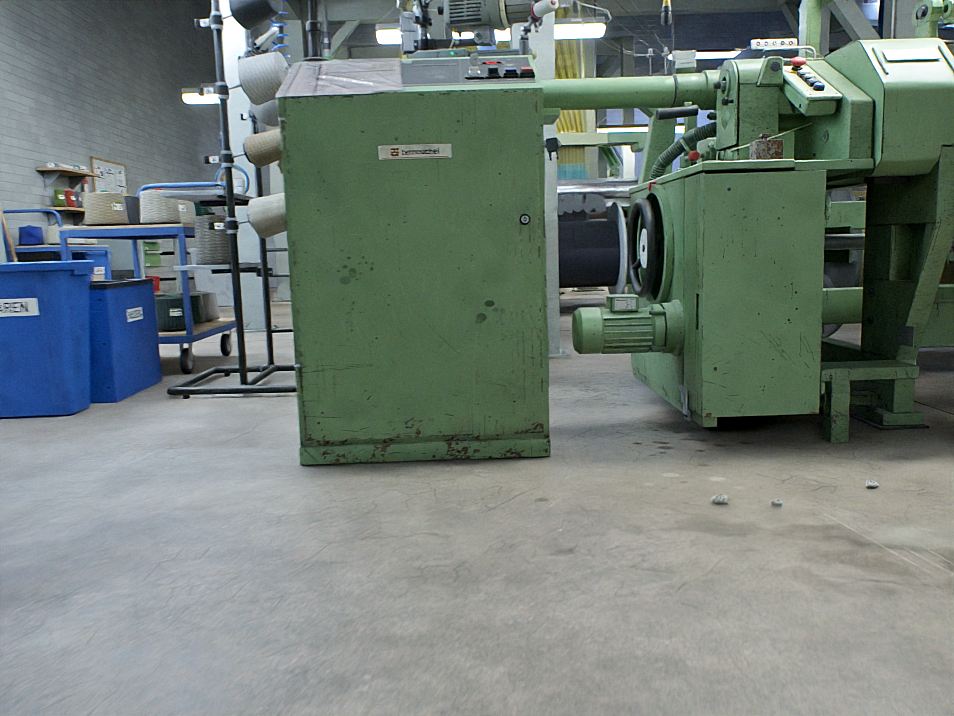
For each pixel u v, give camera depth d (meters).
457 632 1.129
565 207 5.862
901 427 2.217
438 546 1.458
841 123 2.023
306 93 1.918
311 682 1.010
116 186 8.352
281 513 1.672
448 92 1.926
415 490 1.802
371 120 1.915
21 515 1.715
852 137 1.987
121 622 1.194
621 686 0.978
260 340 5.067
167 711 0.956
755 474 1.840
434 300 1.979
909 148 1.955
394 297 1.976
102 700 0.984
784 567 1.315
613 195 5.897
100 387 3.021
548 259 3.816
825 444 2.085
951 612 1.141
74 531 1.603
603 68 10.893
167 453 2.217
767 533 1.469
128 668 1.059
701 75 2.344
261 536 1.540
